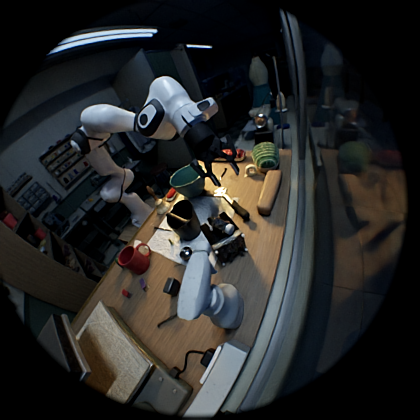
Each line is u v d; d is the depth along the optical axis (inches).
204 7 58.07
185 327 13.08
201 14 67.14
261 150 25.55
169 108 13.03
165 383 8.38
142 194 116.10
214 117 149.33
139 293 17.88
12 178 44.82
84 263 54.67
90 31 30.45
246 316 11.97
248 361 14.83
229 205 23.39
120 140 93.78
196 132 13.11
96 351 10.65
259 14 79.99
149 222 28.40
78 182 75.22
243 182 26.14
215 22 86.98
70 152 68.26
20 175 47.24
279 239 16.19
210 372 7.25
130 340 11.20
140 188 113.90
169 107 12.97
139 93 76.56
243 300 12.82
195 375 9.33
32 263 23.08
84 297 33.94
